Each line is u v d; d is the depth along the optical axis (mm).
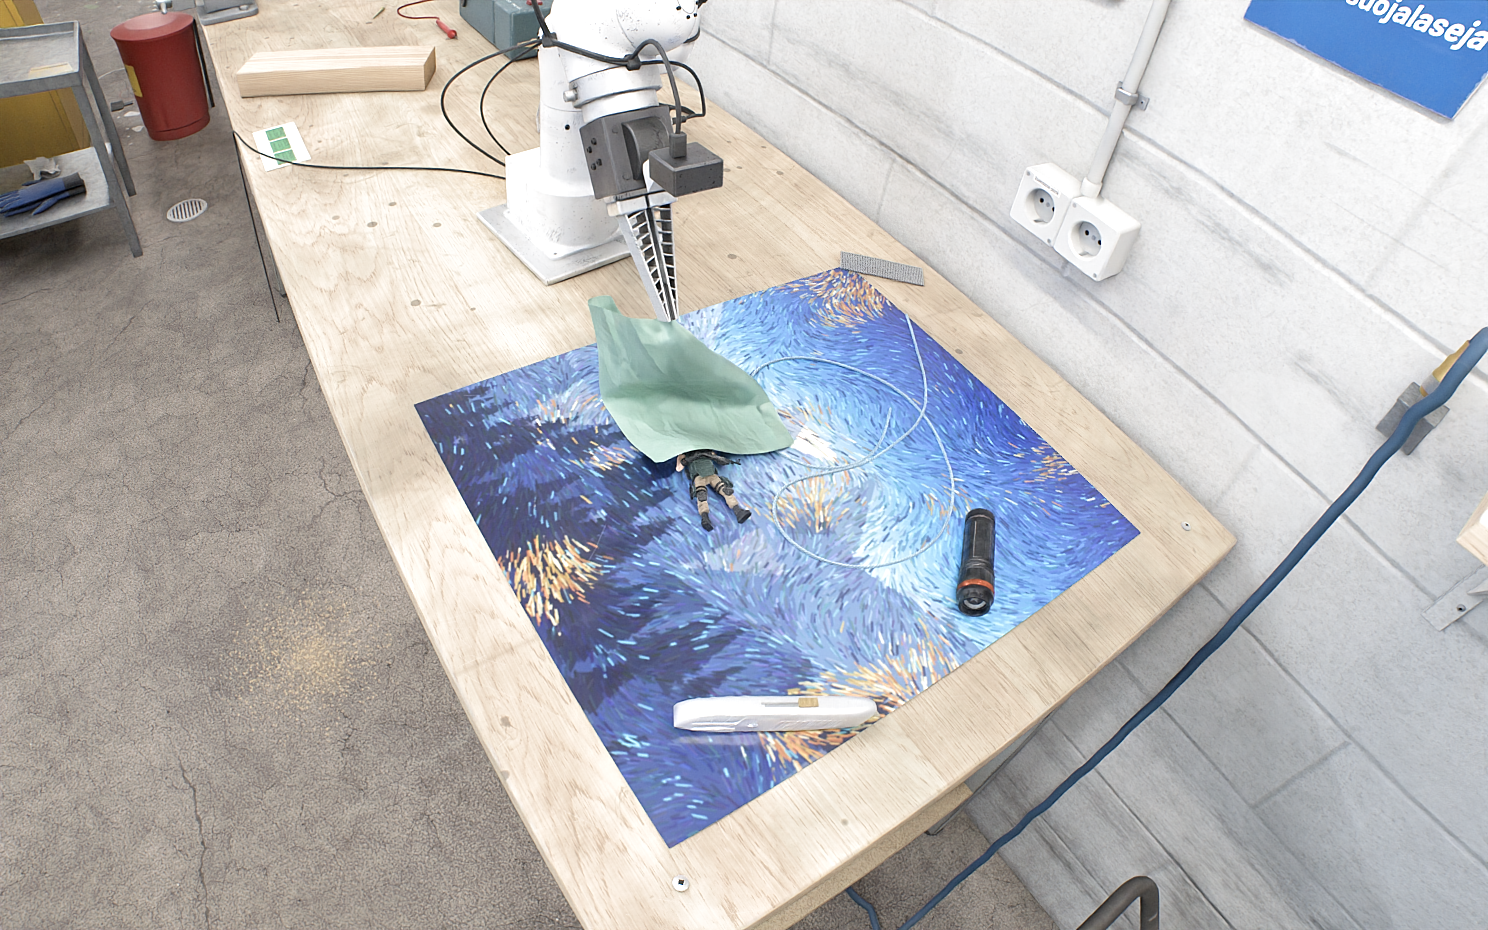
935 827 1418
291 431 1927
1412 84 543
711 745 609
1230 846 957
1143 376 888
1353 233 628
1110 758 1117
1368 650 730
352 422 783
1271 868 906
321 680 1509
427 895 1270
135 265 2308
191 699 1428
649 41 588
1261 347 748
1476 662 639
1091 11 769
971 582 701
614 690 630
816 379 903
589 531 730
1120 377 916
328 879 1256
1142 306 858
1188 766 990
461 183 1103
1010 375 954
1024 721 650
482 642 644
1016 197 900
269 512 1757
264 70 1231
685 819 567
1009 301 1022
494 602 671
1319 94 609
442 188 1090
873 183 1153
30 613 1480
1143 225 820
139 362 2021
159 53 2614
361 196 1060
